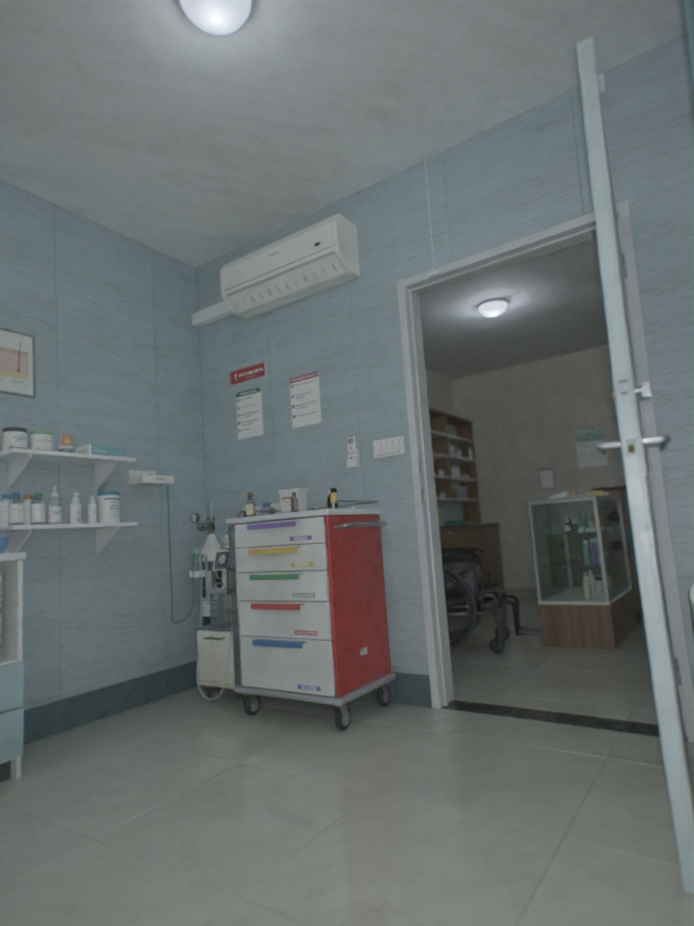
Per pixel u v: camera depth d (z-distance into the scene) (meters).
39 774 2.272
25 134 2.597
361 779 1.995
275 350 3.442
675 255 2.273
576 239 2.592
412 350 2.941
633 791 1.792
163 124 2.580
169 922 1.325
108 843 1.697
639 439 1.401
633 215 2.367
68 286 3.108
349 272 3.057
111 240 3.368
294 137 2.712
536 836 1.570
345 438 3.115
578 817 1.655
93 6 2.024
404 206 2.986
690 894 1.307
